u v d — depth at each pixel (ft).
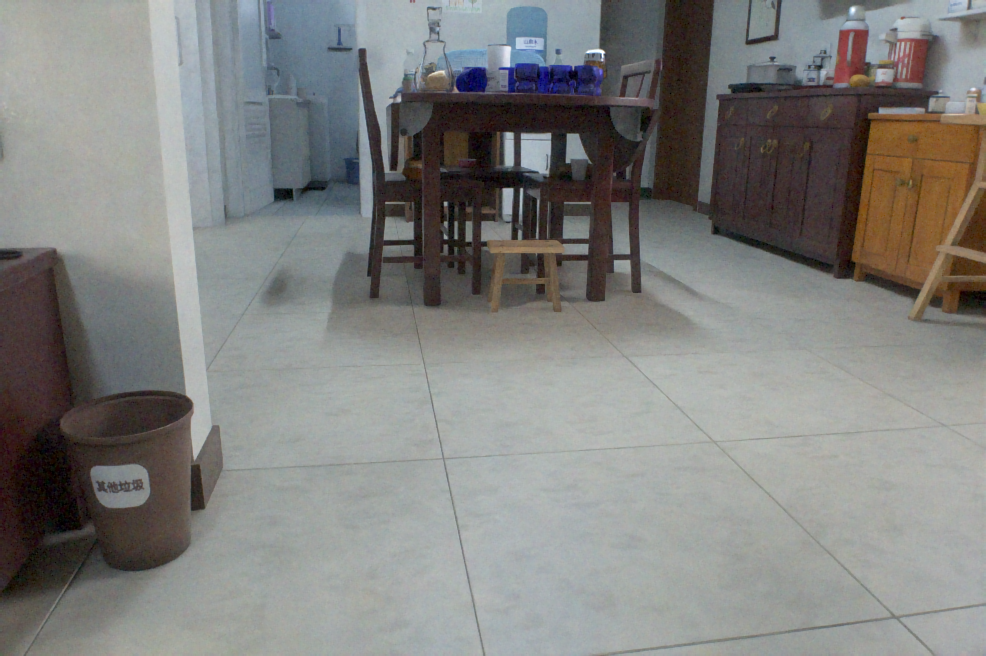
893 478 4.704
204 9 13.750
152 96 3.571
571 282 10.269
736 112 13.643
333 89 24.263
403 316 8.359
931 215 9.096
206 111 14.263
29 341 3.386
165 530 3.595
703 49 18.816
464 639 3.183
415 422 5.466
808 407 5.888
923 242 9.253
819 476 4.725
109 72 3.506
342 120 24.587
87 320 3.813
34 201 3.607
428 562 3.740
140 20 3.467
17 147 3.525
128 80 3.531
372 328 7.862
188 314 4.109
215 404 5.716
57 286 3.739
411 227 15.083
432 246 8.615
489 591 3.518
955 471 4.805
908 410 5.852
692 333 7.906
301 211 17.312
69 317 3.793
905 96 10.269
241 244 12.792
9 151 3.523
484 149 11.887
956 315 8.897
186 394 4.015
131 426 3.858
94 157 3.601
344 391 6.050
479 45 15.986
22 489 3.263
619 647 3.149
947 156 8.776
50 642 3.069
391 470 4.715
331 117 24.499
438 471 4.716
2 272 3.088
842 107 10.488
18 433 3.248
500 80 8.065
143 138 3.617
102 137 3.582
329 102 24.355
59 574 3.538
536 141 15.437
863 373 6.722
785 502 4.393
